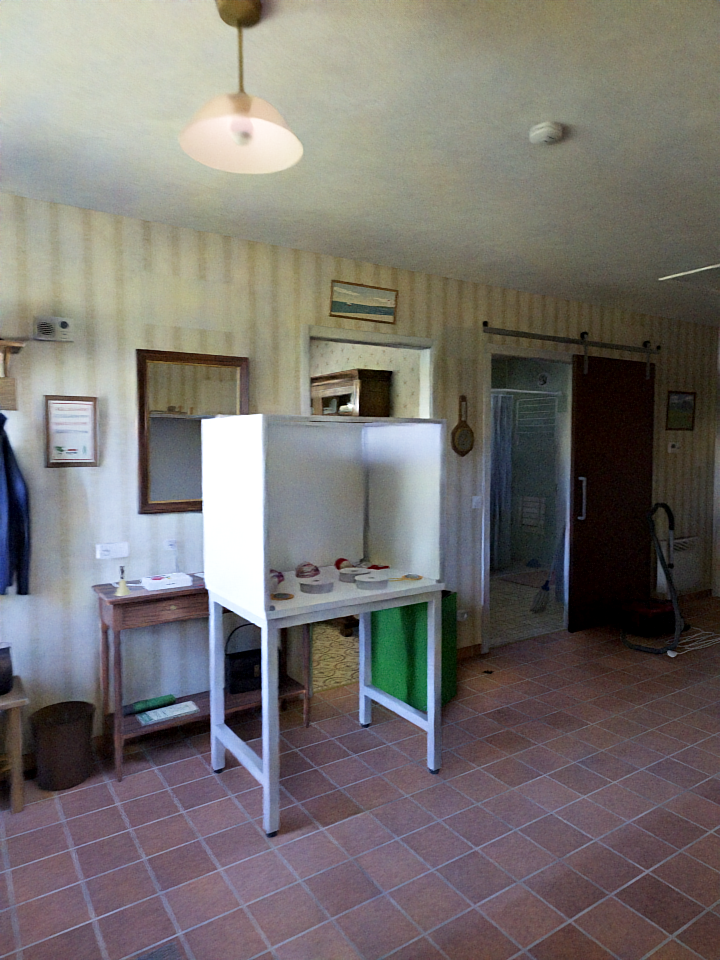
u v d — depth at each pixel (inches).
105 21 62.48
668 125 83.15
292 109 78.58
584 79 72.54
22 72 70.99
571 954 70.34
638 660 164.51
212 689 108.11
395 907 77.32
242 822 94.64
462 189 103.27
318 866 84.78
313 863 85.39
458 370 160.81
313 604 92.57
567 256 140.45
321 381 200.54
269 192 104.19
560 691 144.00
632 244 132.36
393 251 136.10
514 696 141.17
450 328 158.71
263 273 130.28
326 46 66.29
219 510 100.92
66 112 79.37
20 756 97.36
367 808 98.09
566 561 192.99
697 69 70.89
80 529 113.18
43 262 108.09
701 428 224.81
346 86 73.61
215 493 102.14
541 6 60.51
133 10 60.90
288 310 133.78
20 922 75.44
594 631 189.81
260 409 131.27
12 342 97.48
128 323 116.10
